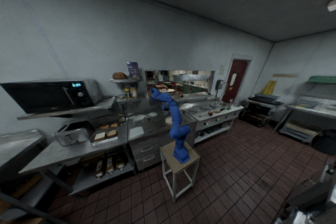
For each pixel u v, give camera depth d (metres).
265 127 2.830
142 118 1.495
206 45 1.722
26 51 0.881
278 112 2.871
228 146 2.103
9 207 0.612
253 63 2.660
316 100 2.201
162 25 1.279
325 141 1.877
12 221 0.753
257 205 1.171
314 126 2.219
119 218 1.066
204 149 2.022
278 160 1.767
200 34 1.579
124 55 1.233
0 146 1.021
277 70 2.713
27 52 0.886
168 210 1.127
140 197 1.245
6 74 0.886
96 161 1.390
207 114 1.723
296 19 1.535
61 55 0.989
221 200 1.215
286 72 2.565
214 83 2.279
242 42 2.104
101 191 1.308
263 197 1.245
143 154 1.317
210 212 1.111
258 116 3.028
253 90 3.354
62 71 1.040
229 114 1.998
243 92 3.135
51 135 1.252
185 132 0.865
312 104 2.050
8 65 0.870
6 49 0.830
